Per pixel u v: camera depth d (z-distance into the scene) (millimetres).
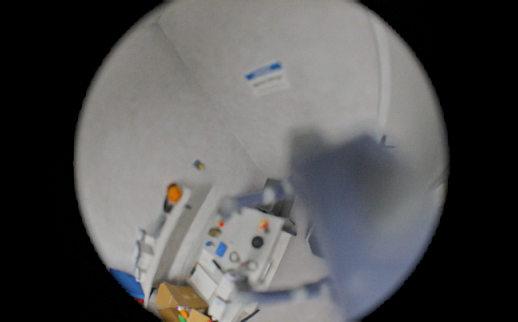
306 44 329
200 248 753
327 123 644
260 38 367
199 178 833
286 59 432
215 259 649
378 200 55
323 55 342
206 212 877
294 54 395
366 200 79
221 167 1017
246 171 1311
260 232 699
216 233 758
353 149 130
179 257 591
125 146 362
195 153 797
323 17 175
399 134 429
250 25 308
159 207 549
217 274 554
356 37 183
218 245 731
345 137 149
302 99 592
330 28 211
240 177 1232
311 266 935
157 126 533
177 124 654
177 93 605
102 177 220
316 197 119
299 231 1314
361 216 79
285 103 660
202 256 692
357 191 97
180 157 697
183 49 462
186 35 360
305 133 251
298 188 152
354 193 98
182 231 670
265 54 441
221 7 205
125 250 238
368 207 70
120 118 304
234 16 264
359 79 342
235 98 760
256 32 340
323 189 119
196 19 259
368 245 58
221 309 288
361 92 386
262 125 891
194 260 676
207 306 333
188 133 735
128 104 329
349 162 122
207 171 895
